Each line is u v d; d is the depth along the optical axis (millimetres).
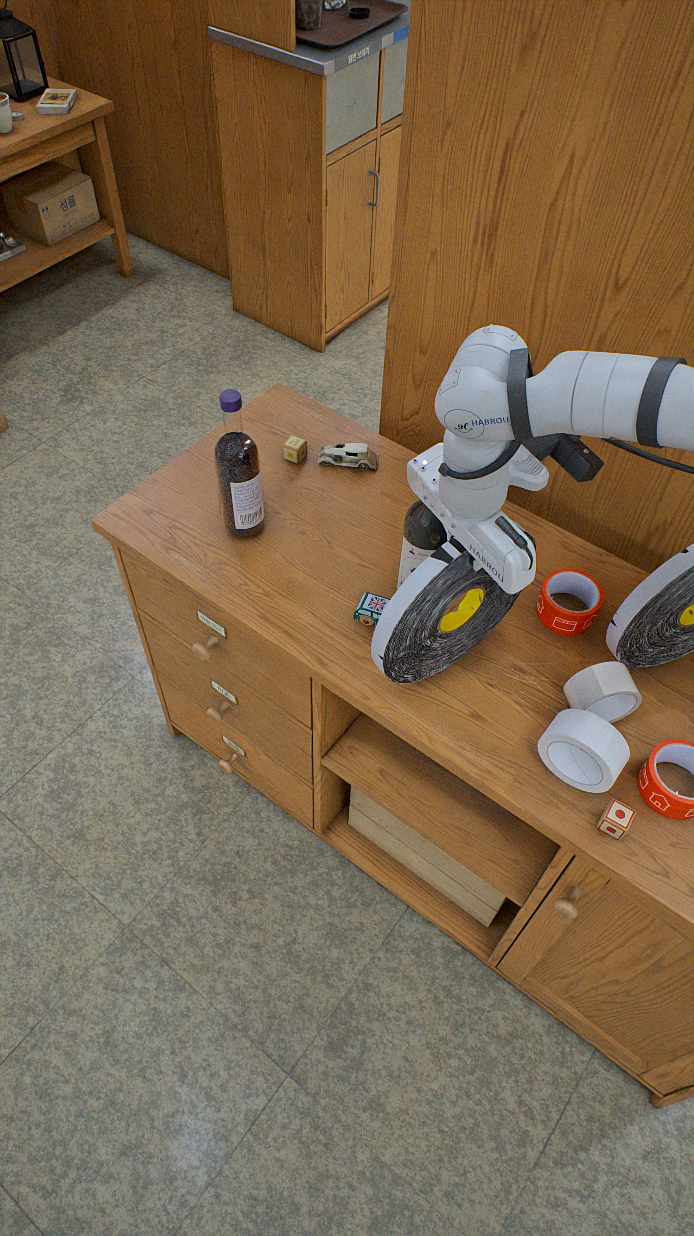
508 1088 1533
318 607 1261
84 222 3023
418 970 1658
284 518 1375
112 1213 1407
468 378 696
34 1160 1451
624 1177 1452
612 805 1032
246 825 1839
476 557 940
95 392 2767
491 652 1215
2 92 2523
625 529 1496
